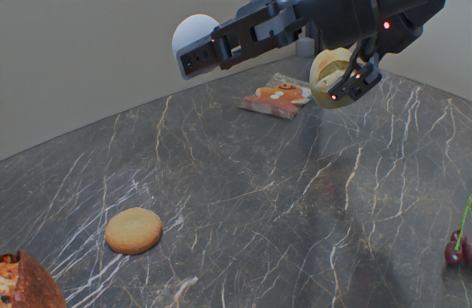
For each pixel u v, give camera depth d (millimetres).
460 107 744
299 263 398
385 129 659
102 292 370
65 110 693
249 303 357
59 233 449
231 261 406
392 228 435
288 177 541
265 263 401
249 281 381
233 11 904
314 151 601
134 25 749
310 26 1073
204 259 410
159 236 439
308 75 923
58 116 686
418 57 864
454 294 338
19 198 517
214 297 365
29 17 601
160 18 784
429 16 458
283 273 388
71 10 654
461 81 785
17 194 526
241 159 589
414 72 883
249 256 411
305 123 690
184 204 496
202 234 445
